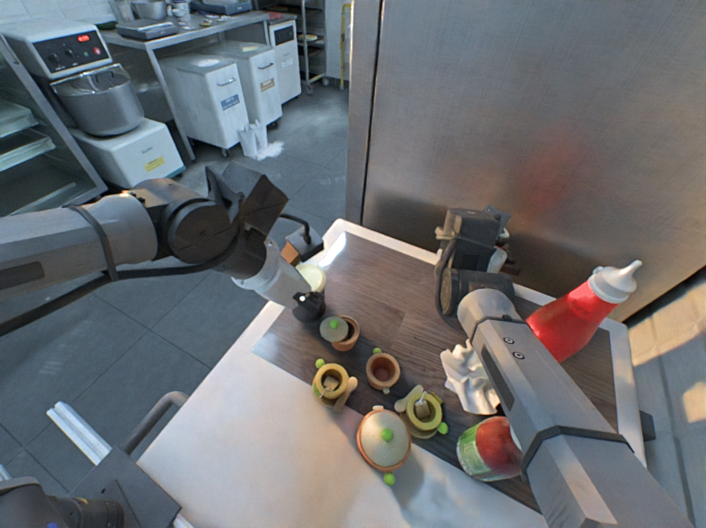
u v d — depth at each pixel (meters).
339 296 0.619
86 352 1.390
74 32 1.631
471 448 0.377
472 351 0.520
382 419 0.393
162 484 0.401
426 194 0.737
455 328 0.331
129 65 2.375
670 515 0.121
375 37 0.557
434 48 0.523
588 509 0.126
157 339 1.447
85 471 1.086
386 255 0.701
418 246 0.869
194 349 1.419
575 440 0.152
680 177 0.482
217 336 1.468
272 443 0.439
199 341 1.448
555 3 0.418
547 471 0.152
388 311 0.598
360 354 0.535
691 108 0.423
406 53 0.549
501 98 0.527
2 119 1.533
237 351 0.532
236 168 0.304
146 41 1.861
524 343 0.230
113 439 1.159
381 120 0.661
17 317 0.169
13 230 0.166
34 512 0.257
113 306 1.562
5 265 0.155
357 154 0.754
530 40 0.457
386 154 0.713
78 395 1.262
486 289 0.297
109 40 1.953
